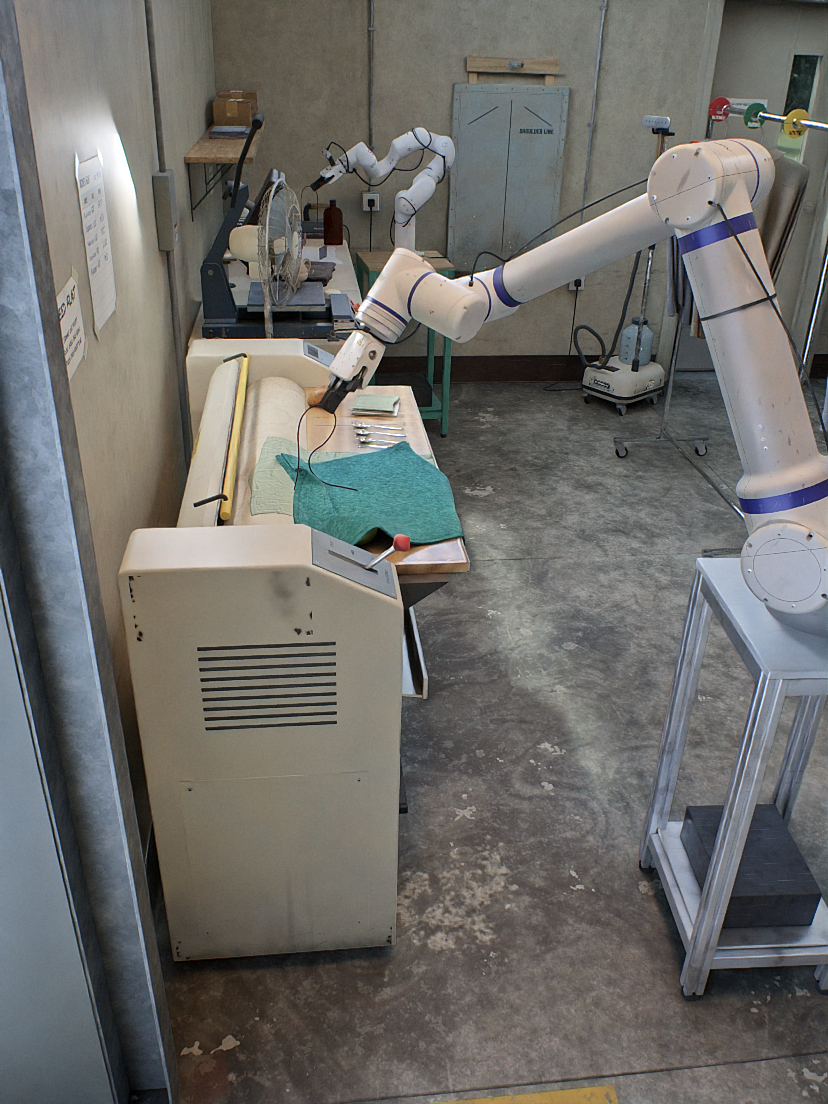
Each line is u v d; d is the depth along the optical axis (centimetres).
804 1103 182.3
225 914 195.9
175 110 307.1
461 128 486.4
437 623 330.2
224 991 201.2
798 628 171.2
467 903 223.8
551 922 219.5
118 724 137.2
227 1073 185.1
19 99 96.2
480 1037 193.5
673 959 211.2
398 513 195.9
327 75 472.3
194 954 200.9
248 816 183.6
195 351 261.0
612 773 265.0
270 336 291.2
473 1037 193.4
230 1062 187.1
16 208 103.9
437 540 186.5
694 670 203.5
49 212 146.6
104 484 182.1
